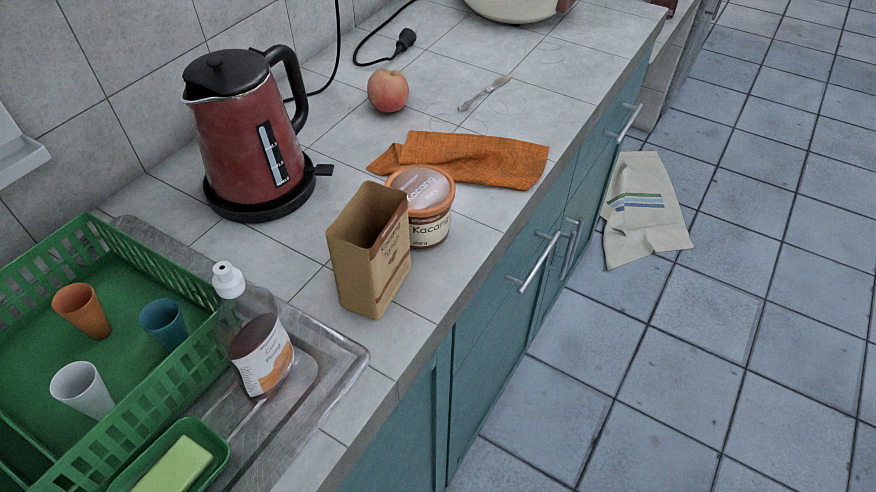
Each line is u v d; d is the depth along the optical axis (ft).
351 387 2.300
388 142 3.346
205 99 2.433
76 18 2.517
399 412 2.555
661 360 5.537
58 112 2.616
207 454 2.067
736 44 9.514
